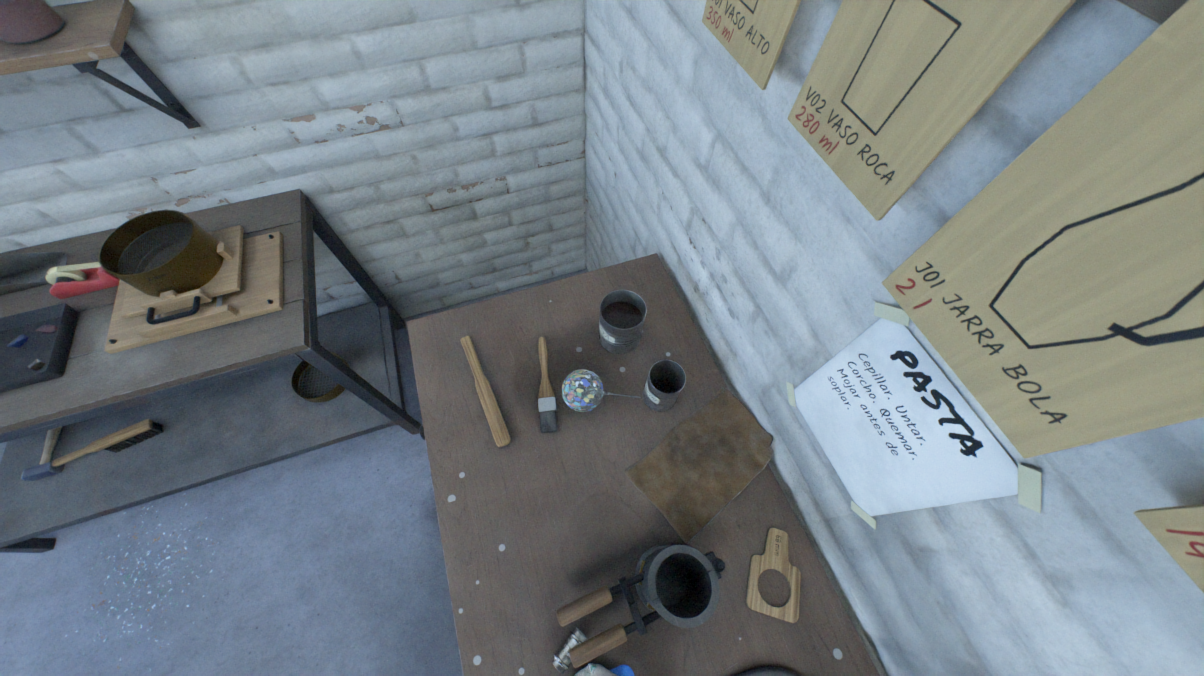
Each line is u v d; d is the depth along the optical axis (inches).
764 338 30.17
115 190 44.85
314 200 53.34
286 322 41.99
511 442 34.20
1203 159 8.74
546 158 59.51
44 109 37.40
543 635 28.15
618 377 36.97
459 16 41.98
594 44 45.90
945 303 14.63
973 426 17.02
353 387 50.46
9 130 37.97
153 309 38.98
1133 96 9.40
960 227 13.52
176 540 61.62
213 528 62.42
